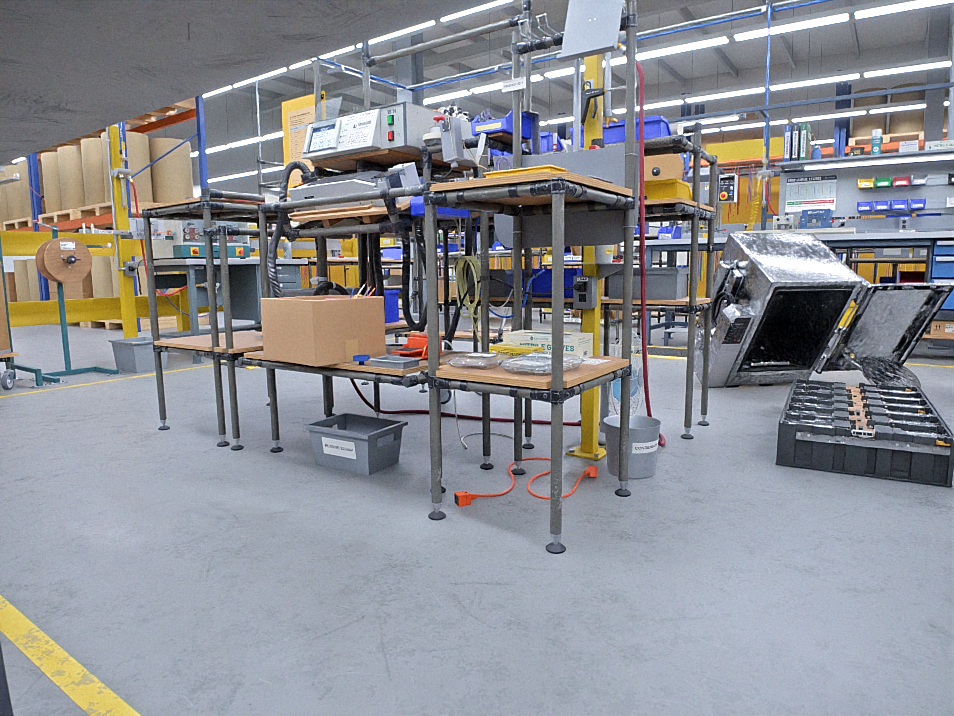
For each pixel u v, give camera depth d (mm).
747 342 3229
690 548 1481
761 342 3649
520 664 1053
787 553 1441
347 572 1389
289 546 1524
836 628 1130
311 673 1033
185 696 972
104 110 487
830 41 14127
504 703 956
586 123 2090
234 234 2293
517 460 2042
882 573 1329
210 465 2177
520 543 1528
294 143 2849
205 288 4831
